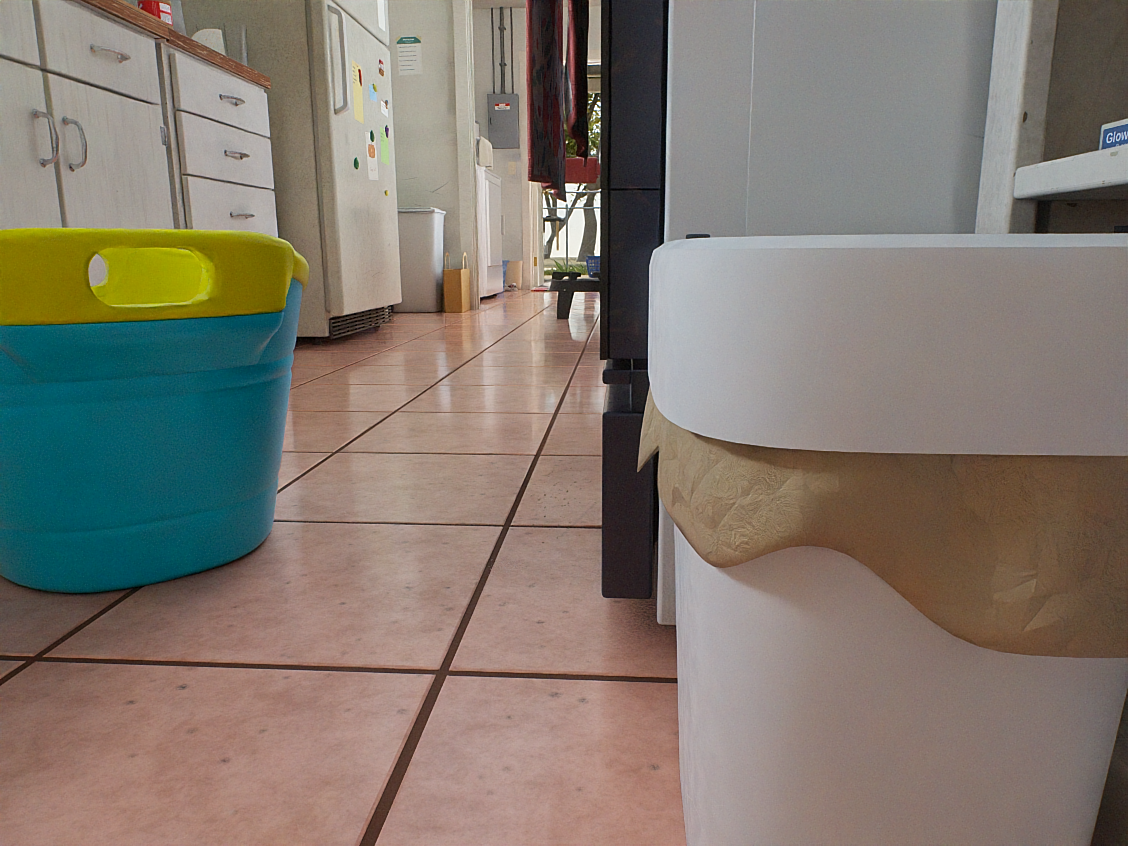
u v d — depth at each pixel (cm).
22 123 155.2
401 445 135.5
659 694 58.7
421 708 57.3
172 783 49.1
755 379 26.4
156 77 199.2
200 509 78.5
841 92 53.8
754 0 53.1
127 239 66.0
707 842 35.8
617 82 55.5
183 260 112.1
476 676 61.4
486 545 88.9
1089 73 49.0
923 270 24.4
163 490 75.4
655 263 35.4
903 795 30.4
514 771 50.0
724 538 29.0
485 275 551.8
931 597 27.5
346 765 50.7
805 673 29.6
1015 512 26.4
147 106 195.5
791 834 31.6
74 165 168.4
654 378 34.7
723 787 33.5
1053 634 26.5
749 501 27.8
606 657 64.1
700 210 56.2
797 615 29.2
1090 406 24.9
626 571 62.6
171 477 75.5
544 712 56.5
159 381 72.0
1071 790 30.2
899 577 27.6
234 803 47.2
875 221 55.4
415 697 58.4
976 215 54.9
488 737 53.6
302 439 140.2
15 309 63.2
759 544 27.6
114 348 67.4
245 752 52.1
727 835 33.7
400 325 364.6
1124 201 48.8
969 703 29.2
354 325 323.8
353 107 291.4
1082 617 26.4
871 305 24.8
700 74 54.3
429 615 71.7
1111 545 26.4
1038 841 30.7
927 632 28.5
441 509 101.5
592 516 98.5
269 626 69.7
